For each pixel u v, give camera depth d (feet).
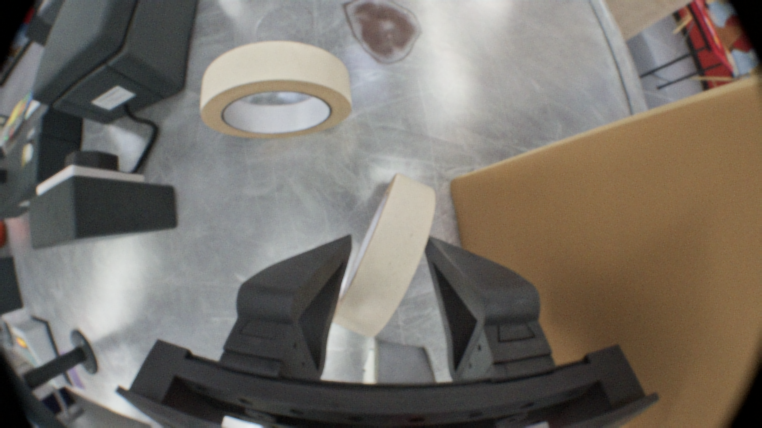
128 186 0.503
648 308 0.165
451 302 0.360
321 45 0.732
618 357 0.168
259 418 0.197
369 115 0.746
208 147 0.721
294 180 0.740
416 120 0.754
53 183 0.325
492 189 0.492
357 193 0.750
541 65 0.773
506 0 0.761
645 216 0.168
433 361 0.775
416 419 0.174
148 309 0.717
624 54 0.728
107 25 0.299
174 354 0.184
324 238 0.748
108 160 0.493
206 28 0.704
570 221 0.286
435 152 0.759
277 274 0.272
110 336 0.704
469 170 0.766
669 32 3.951
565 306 0.312
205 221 0.727
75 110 0.464
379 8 0.736
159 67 0.546
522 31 0.767
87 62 0.330
